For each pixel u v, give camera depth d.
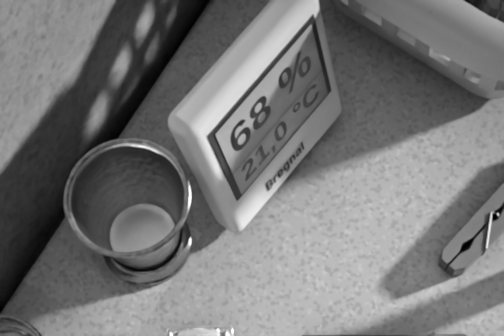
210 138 0.400
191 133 0.393
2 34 0.367
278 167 0.459
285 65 0.414
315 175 0.479
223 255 0.471
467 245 0.470
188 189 0.417
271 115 0.427
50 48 0.404
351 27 0.497
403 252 0.469
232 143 0.415
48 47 0.402
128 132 0.487
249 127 0.418
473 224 0.462
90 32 0.427
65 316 0.466
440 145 0.482
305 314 0.463
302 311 0.464
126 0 0.442
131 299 0.467
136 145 0.424
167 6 0.484
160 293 0.467
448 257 0.458
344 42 0.496
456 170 0.478
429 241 0.470
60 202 0.489
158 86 0.492
